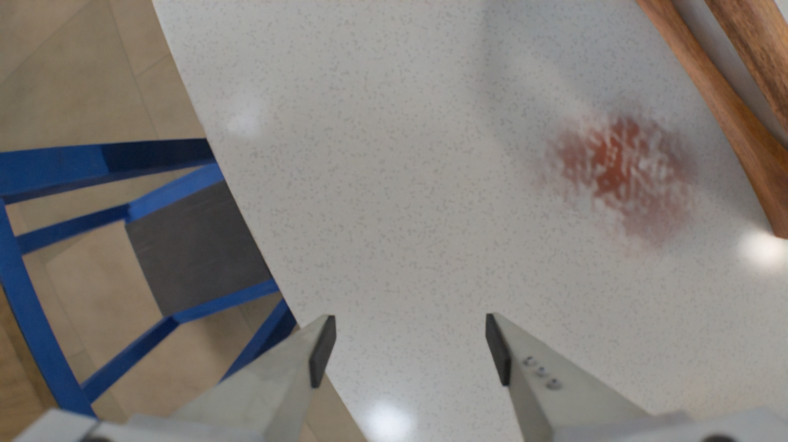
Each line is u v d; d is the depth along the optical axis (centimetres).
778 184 19.0
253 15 21.2
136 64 110.5
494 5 20.9
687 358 23.6
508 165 22.1
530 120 21.7
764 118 18.2
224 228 91.3
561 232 22.6
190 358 123.5
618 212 22.3
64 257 120.0
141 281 120.2
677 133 21.6
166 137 113.6
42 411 23.0
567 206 22.3
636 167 21.9
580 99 21.5
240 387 9.3
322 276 23.2
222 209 90.7
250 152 22.3
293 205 22.7
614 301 23.1
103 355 124.8
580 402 8.4
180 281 93.4
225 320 121.2
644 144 21.7
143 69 110.7
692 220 22.3
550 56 21.2
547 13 20.9
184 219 91.2
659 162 21.8
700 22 18.1
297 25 21.3
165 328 101.0
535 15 20.9
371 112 21.9
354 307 23.4
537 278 23.0
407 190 22.4
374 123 21.9
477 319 23.4
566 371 9.8
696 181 21.9
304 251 23.0
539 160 22.0
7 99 112.4
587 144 21.8
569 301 23.1
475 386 24.0
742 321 23.2
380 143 22.1
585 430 7.0
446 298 23.2
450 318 23.4
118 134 113.7
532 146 21.9
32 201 117.5
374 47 21.4
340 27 21.2
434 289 23.2
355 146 22.1
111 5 107.8
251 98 21.9
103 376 74.4
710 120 21.4
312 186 22.5
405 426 24.5
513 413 24.2
